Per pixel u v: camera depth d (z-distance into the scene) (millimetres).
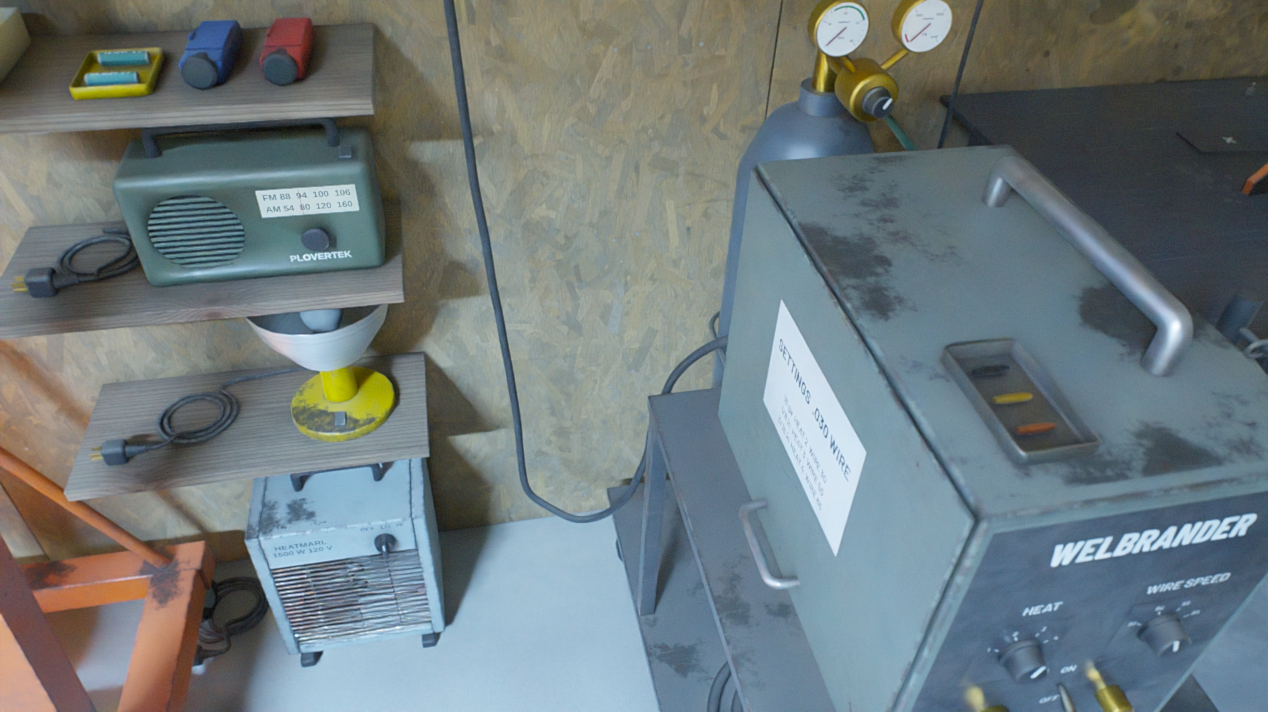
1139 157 1183
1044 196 755
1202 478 577
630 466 1728
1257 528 621
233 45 991
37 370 1320
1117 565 614
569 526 1759
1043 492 563
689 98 1256
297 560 1354
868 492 692
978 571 580
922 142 1385
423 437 1296
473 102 1195
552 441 1639
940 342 675
